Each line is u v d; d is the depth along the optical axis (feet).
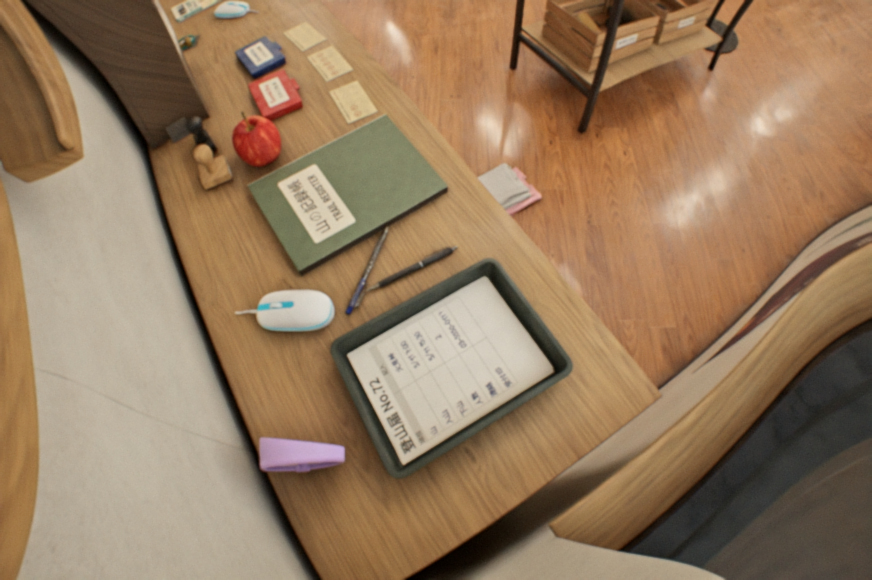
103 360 1.023
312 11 2.986
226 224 2.191
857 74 6.690
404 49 7.210
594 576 0.766
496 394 1.747
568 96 6.575
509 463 1.653
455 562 2.321
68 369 0.836
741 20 7.623
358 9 7.824
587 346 1.839
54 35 1.901
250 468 1.672
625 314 5.010
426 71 6.941
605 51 5.011
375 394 1.766
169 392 1.353
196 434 1.380
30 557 0.622
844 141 6.096
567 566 0.964
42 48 1.096
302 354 1.875
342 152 2.298
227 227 2.183
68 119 0.953
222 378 1.948
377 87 2.580
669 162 5.956
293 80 2.573
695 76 6.798
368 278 2.023
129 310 1.358
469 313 1.903
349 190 2.186
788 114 6.425
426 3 7.807
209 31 3.224
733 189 5.733
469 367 1.798
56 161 0.912
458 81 6.807
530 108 6.490
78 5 1.720
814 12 7.485
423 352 1.834
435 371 1.797
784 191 5.715
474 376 1.781
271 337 1.915
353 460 1.680
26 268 0.866
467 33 7.339
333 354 1.750
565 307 1.920
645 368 4.728
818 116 6.368
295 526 1.581
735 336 3.279
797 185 5.761
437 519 1.579
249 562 1.167
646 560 0.660
